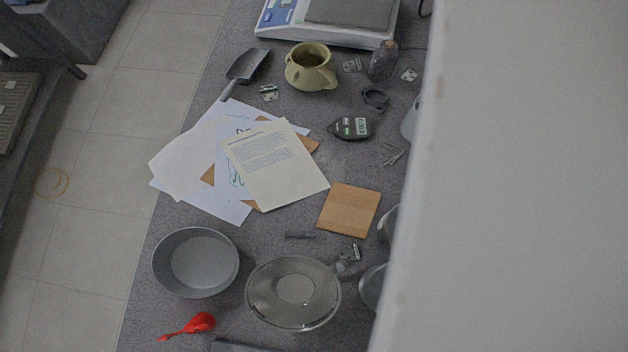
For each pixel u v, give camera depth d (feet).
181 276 2.480
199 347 2.394
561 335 0.344
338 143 2.656
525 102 0.392
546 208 0.369
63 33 5.052
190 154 2.641
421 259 0.360
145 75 6.030
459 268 0.358
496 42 0.407
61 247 5.480
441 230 0.365
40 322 5.255
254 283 2.132
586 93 0.394
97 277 5.389
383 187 2.591
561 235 0.363
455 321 0.348
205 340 2.403
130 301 2.455
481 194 0.372
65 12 4.911
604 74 0.400
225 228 2.546
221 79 2.765
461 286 0.355
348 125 2.615
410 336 0.346
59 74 5.421
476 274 0.357
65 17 4.954
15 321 5.256
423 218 0.368
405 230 0.390
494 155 0.380
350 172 2.614
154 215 2.568
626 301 0.349
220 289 2.297
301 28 2.601
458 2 0.419
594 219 0.366
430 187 0.374
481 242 0.363
